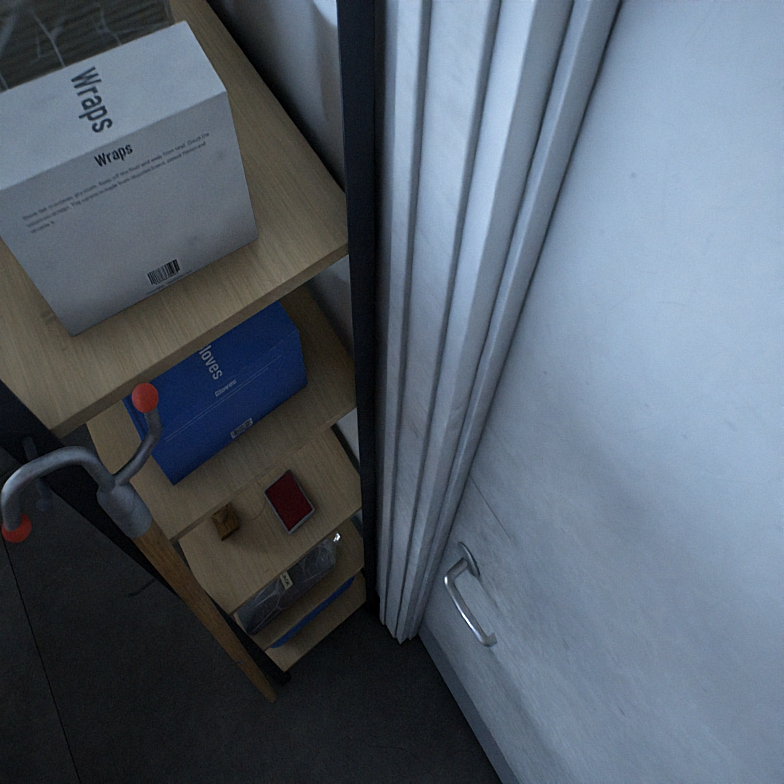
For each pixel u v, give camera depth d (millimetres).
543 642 934
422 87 417
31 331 540
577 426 579
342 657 1949
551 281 516
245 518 1191
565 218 466
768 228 326
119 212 481
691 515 487
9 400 447
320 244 596
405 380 731
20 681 1882
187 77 470
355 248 608
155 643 1945
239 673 1917
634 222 406
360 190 553
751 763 568
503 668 1214
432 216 491
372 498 1210
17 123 441
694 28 314
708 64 316
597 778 991
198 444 772
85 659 1917
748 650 498
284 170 637
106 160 445
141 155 459
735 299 363
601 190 420
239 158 517
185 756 1812
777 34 281
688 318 401
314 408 854
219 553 1160
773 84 292
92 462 493
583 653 812
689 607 546
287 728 1855
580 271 477
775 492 401
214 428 773
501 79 362
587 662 813
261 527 1185
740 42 297
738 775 598
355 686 1913
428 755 1838
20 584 2007
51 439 503
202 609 854
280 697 1891
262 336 754
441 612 1506
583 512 643
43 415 506
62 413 507
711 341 393
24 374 522
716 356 395
